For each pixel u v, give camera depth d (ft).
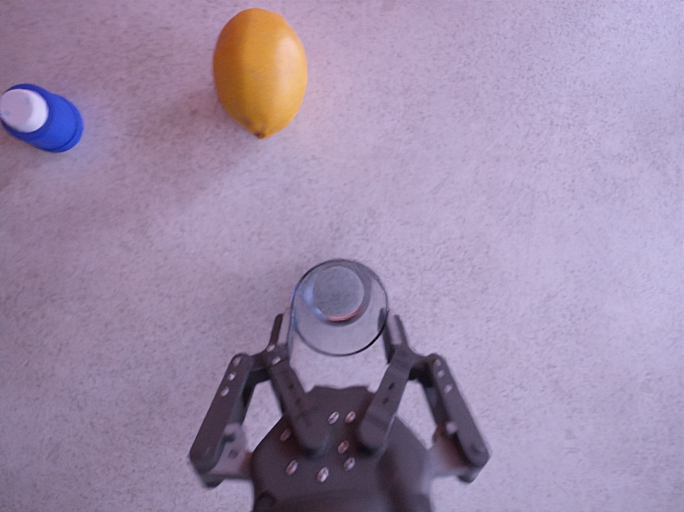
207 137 0.862
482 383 0.928
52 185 0.845
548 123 0.909
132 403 0.878
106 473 0.882
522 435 0.941
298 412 0.426
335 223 0.888
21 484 0.871
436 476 0.414
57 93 0.837
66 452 0.874
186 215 0.867
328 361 0.902
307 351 0.898
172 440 0.888
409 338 0.912
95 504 0.884
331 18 0.866
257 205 0.875
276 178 0.875
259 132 0.756
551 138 0.911
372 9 0.871
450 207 0.903
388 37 0.876
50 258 0.852
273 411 0.900
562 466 0.951
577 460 0.953
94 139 0.847
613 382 0.949
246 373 0.500
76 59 0.836
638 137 0.924
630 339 0.947
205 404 0.889
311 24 0.864
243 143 0.867
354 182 0.887
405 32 0.878
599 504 0.963
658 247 0.941
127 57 0.843
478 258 0.913
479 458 0.395
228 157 0.866
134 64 0.844
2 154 0.836
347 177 0.885
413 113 0.888
